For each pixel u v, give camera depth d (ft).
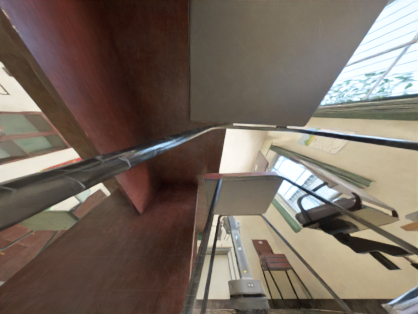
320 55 0.700
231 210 1.930
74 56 0.897
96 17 1.062
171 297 1.127
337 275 4.376
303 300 5.505
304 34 0.644
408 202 2.931
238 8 0.586
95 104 1.083
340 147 4.393
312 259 5.366
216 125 0.971
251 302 3.843
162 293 1.150
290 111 0.910
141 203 1.979
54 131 5.704
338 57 0.706
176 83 1.544
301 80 0.780
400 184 3.059
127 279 1.241
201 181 2.837
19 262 5.413
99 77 1.114
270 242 8.035
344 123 4.329
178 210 2.156
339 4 0.579
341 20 0.612
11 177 5.096
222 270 6.513
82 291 1.150
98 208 2.155
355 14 0.599
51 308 1.046
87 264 1.356
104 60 1.162
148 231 1.756
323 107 4.688
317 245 5.161
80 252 1.470
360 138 0.659
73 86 0.898
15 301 1.079
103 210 2.114
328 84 0.795
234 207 1.867
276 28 0.629
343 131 4.333
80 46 0.937
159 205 2.263
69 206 7.377
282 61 0.717
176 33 1.253
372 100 3.381
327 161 4.873
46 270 1.296
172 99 1.668
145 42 1.296
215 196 1.097
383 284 3.280
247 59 0.711
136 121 1.747
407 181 2.956
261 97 0.846
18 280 1.214
